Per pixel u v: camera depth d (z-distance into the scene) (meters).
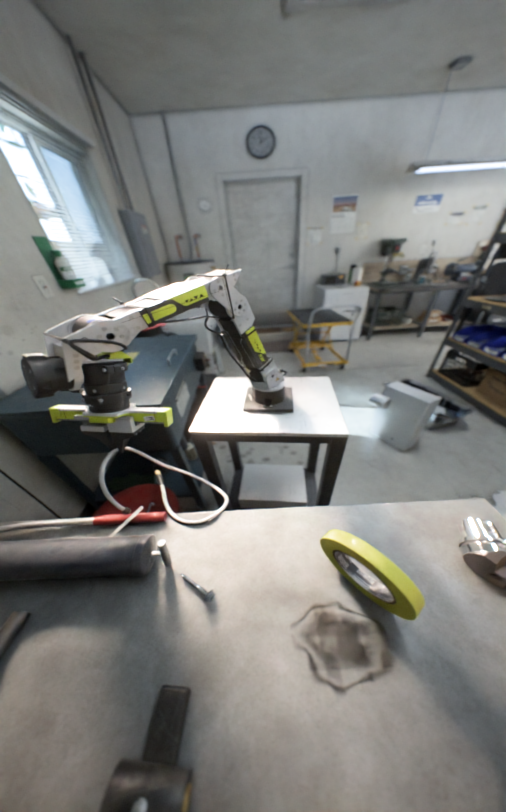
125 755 0.247
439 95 2.329
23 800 0.229
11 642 0.317
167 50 1.637
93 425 0.406
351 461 1.566
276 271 3.357
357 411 2.022
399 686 0.275
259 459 1.625
